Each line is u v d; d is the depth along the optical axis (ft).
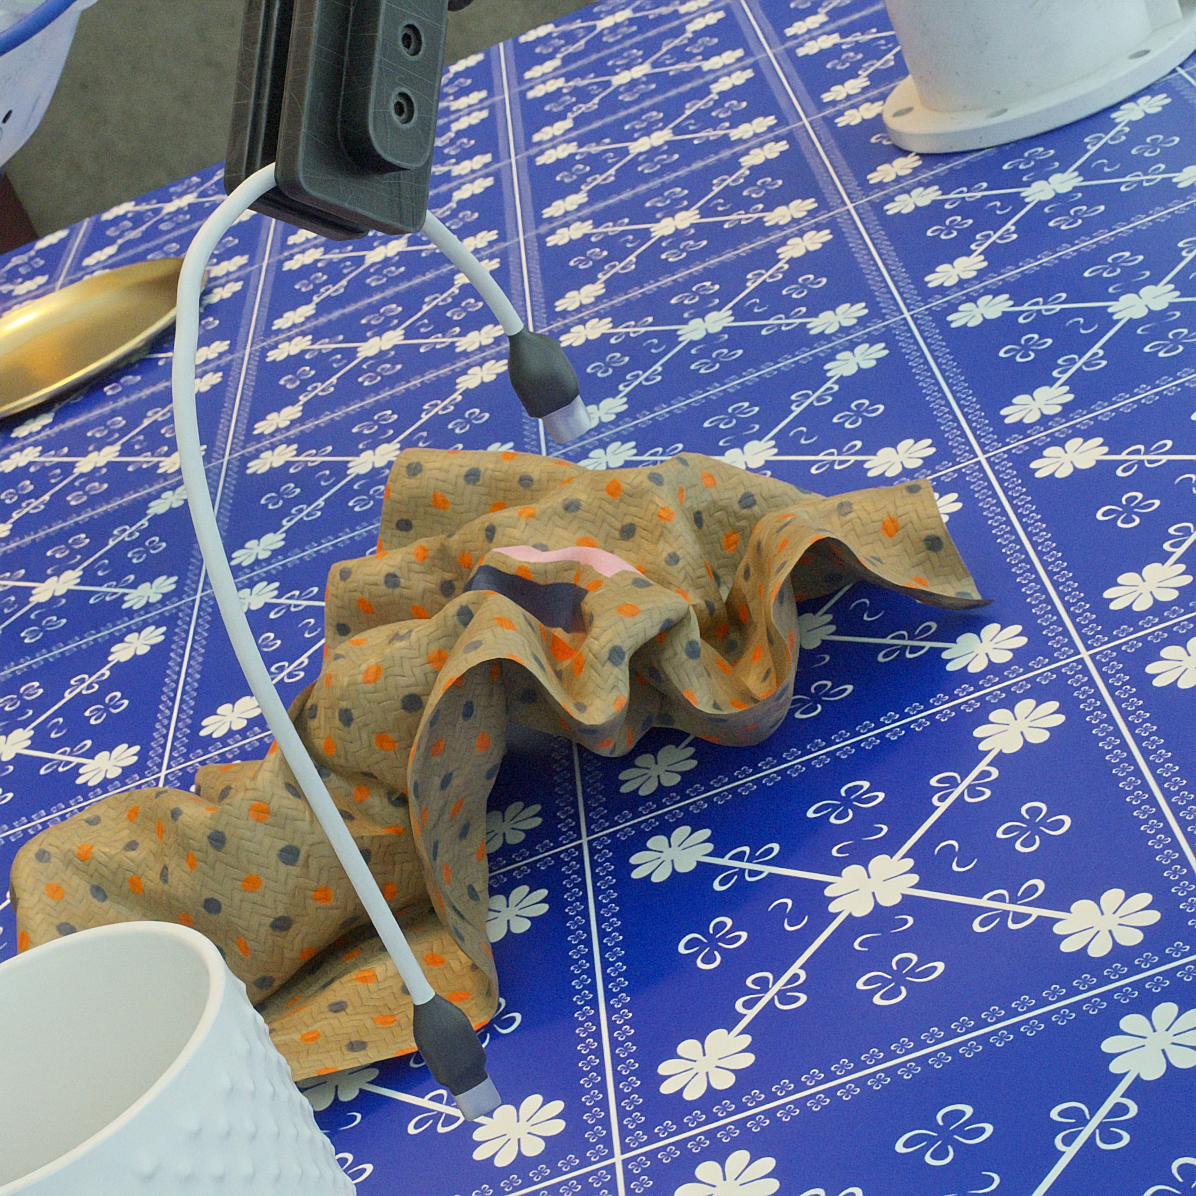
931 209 3.046
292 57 1.423
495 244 3.646
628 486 2.228
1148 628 2.022
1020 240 2.845
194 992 1.391
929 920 1.801
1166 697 1.926
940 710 2.042
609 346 3.087
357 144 1.425
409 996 1.952
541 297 3.355
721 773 2.096
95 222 4.820
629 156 3.756
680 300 3.127
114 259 4.502
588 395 2.972
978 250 2.870
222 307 3.943
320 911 1.996
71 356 4.042
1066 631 2.069
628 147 3.800
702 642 2.057
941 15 3.138
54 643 2.978
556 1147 1.749
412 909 2.081
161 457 3.420
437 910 1.900
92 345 4.048
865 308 2.857
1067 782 1.881
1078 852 1.800
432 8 1.453
